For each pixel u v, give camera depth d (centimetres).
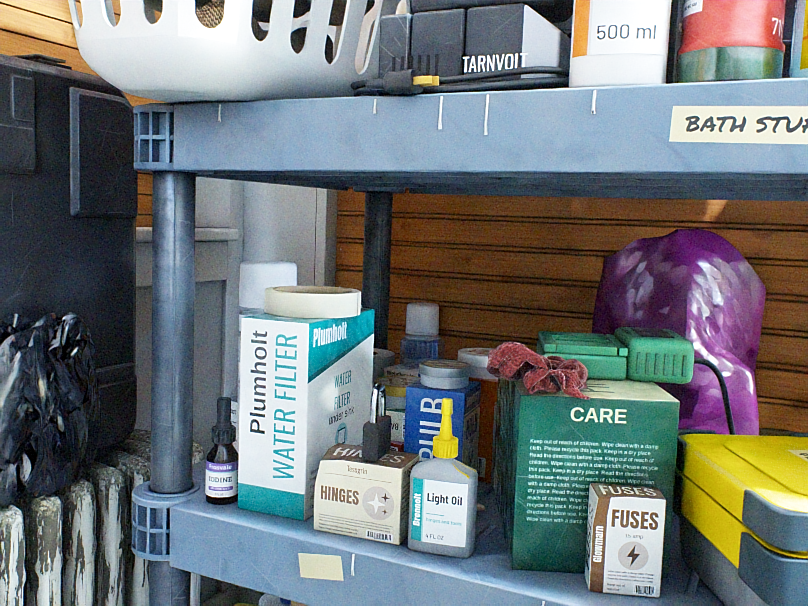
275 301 79.2
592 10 58.7
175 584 83.5
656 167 57.0
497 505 81.9
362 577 70.2
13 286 82.9
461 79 64.0
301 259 134.2
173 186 79.4
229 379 138.5
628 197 108.0
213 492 79.9
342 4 82.0
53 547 83.7
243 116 72.3
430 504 69.6
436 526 69.6
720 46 56.1
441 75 66.5
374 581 69.6
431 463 70.1
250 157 72.3
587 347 72.9
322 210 131.7
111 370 95.0
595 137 58.7
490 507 82.2
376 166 66.8
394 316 131.0
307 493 76.7
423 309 117.4
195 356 131.5
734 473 59.4
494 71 62.8
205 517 77.6
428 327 117.8
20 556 80.2
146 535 82.7
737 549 57.0
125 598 97.0
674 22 63.2
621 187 95.5
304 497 76.3
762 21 55.8
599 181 84.2
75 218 89.3
